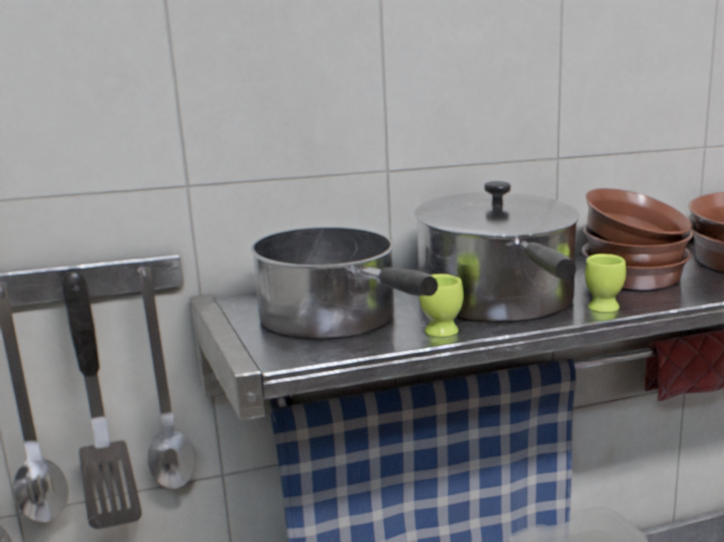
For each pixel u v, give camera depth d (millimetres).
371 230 1418
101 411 1284
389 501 1513
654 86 1536
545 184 1514
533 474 1625
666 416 1792
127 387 1345
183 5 1207
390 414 1459
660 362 1645
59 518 1369
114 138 1227
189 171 1280
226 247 1336
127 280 1282
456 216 1293
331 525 1484
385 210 1416
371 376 1194
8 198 1199
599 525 1718
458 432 1523
